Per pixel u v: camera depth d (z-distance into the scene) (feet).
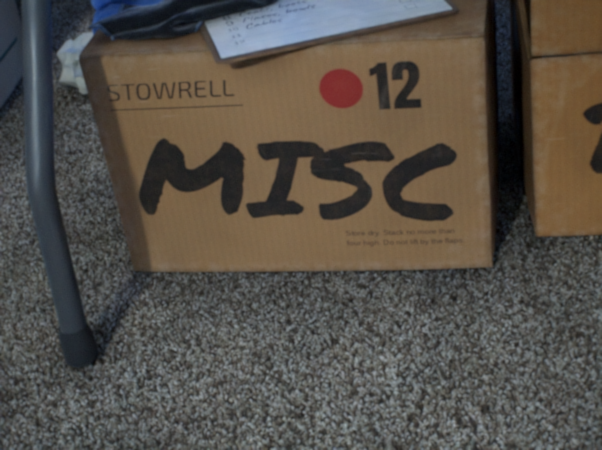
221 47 3.321
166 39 3.472
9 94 5.329
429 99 3.338
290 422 3.173
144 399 3.307
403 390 3.204
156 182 3.664
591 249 3.671
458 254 3.623
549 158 3.581
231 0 3.531
